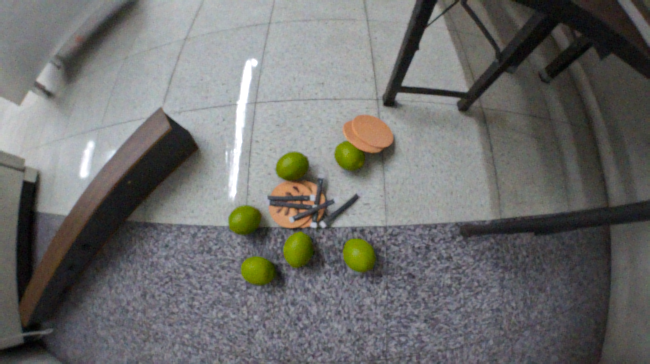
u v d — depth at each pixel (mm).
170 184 499
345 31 589
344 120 530
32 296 298
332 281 461
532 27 242
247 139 521
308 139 520
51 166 514
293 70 559
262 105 538
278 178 502
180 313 439
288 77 554
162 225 479
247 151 515
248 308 447
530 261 462
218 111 537
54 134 542
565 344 404
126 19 653
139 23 636
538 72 577
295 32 588
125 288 444
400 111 536
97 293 435
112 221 437
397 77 427
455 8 628
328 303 451
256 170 506
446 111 538
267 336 435
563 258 460
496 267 462
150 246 469
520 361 406
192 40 594
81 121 547
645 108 299
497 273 459
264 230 480
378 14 607
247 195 495
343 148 460
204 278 458
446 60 573
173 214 485
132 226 477
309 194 479
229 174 504
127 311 431
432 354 424
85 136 533
